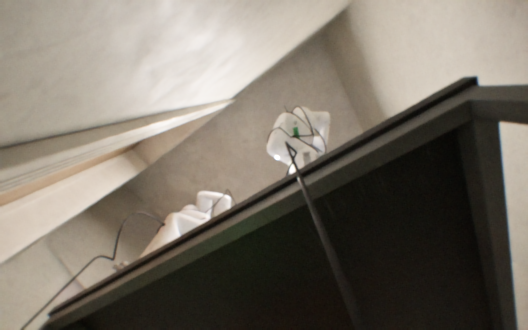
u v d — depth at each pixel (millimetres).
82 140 226
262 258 464
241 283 505
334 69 1570
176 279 498
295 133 667
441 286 509
